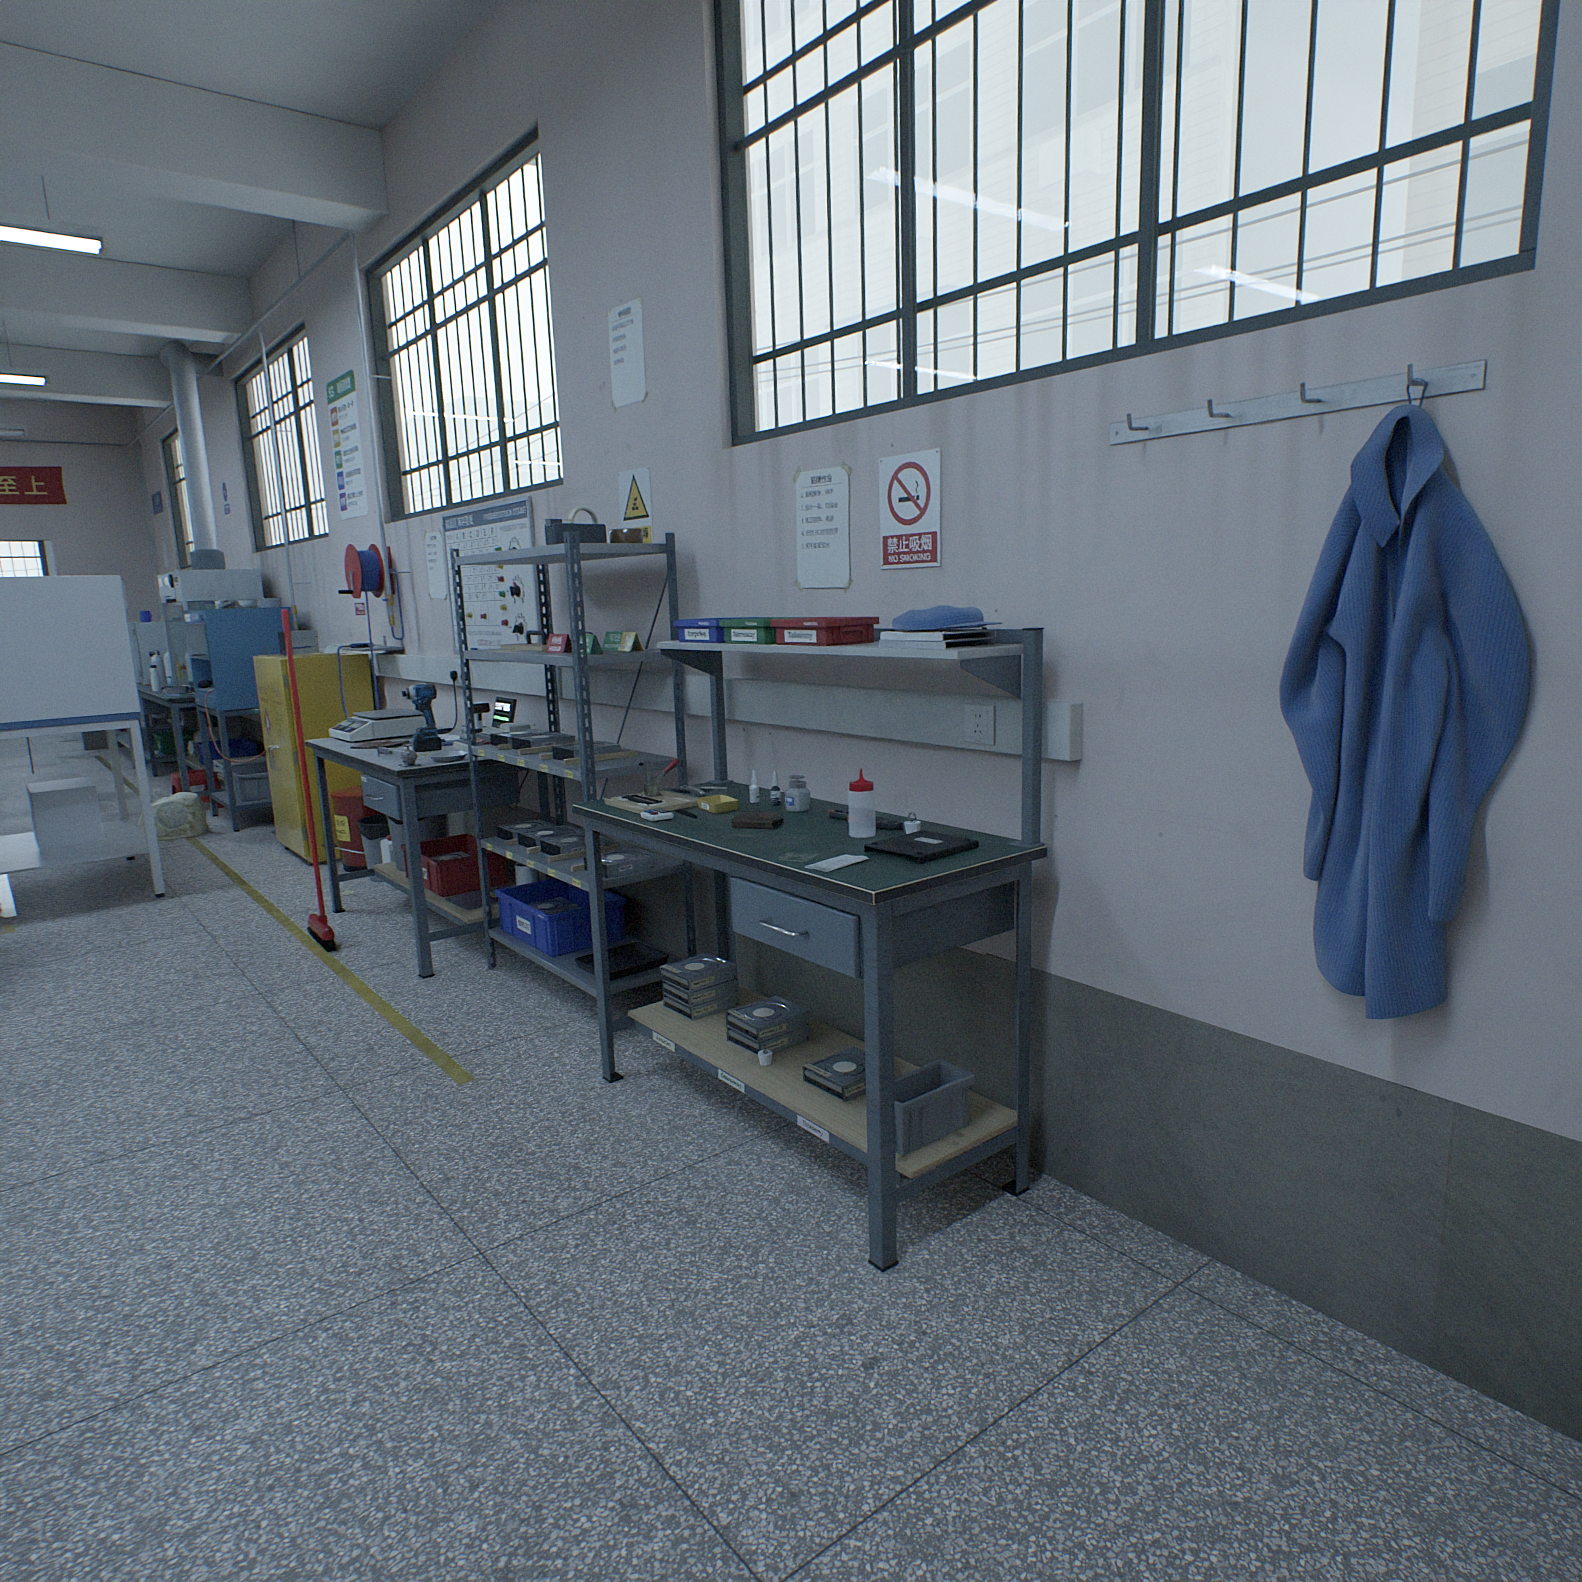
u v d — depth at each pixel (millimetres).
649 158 3101
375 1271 2170
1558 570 1509
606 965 2966
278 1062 3190
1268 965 1943
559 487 3831
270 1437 1744
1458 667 1618
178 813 6392
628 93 3137
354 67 4105
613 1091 2929
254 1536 1558
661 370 3211
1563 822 1549
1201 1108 2092
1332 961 1778
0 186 5119
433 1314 2033
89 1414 1807
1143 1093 2196
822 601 2779
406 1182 2502
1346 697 1682
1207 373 1872
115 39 3848
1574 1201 1604
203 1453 1715
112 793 8134
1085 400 2074
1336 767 1722
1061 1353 1874
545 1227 2303
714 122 2879
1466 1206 1728
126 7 3648
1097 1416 1730
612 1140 2664
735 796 2884
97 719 4835
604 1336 1956
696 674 3301
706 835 2425
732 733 3193
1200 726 1981
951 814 2522
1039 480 2186
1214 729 1960
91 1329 2023
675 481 3238
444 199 4276
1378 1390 1765
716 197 2913
